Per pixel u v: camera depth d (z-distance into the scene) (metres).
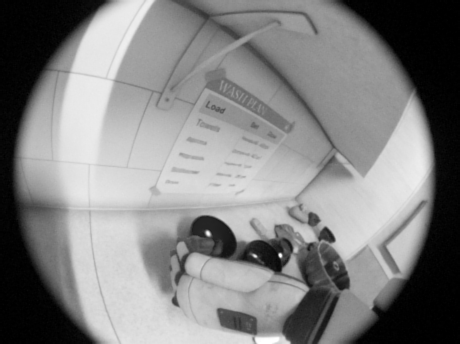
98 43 0.108
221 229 0.408
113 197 0.300
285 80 0.304
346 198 0.788
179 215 0.431
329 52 0.090
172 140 0.284
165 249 0.330
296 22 0.075
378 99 0.088
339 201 0.820
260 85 0.282
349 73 0.095
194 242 0.221
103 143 0.212
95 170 0.234
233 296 0.120
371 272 0.906
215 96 0.259
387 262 0.809
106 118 0.189
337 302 0.077
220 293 0.126
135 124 0.224
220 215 0.524
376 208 0.639
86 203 0.266
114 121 0.200
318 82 0.176
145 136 0.249
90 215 0.270
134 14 0.104
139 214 0.358
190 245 0.194
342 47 0.070
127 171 0.277
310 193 0.966
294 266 0.507
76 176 0.215
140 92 0.192
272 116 0.361
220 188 0.477
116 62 0.142
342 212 0.798
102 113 0.180
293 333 0.076
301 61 0.150
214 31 0.167
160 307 0.220
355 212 0.736
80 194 0.243
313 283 0.431
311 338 0.066
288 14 0.070
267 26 0.093
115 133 0.214
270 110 0.344
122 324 0.154
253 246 0.421
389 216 0.568
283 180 0.687
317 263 0.450
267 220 0.650
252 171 0.496
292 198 1.000
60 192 0.209
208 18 0.149
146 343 0.147
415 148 0.452
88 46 0.103
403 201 0.509
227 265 0.139
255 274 0.125
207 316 0.127
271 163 0.524
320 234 0.760
